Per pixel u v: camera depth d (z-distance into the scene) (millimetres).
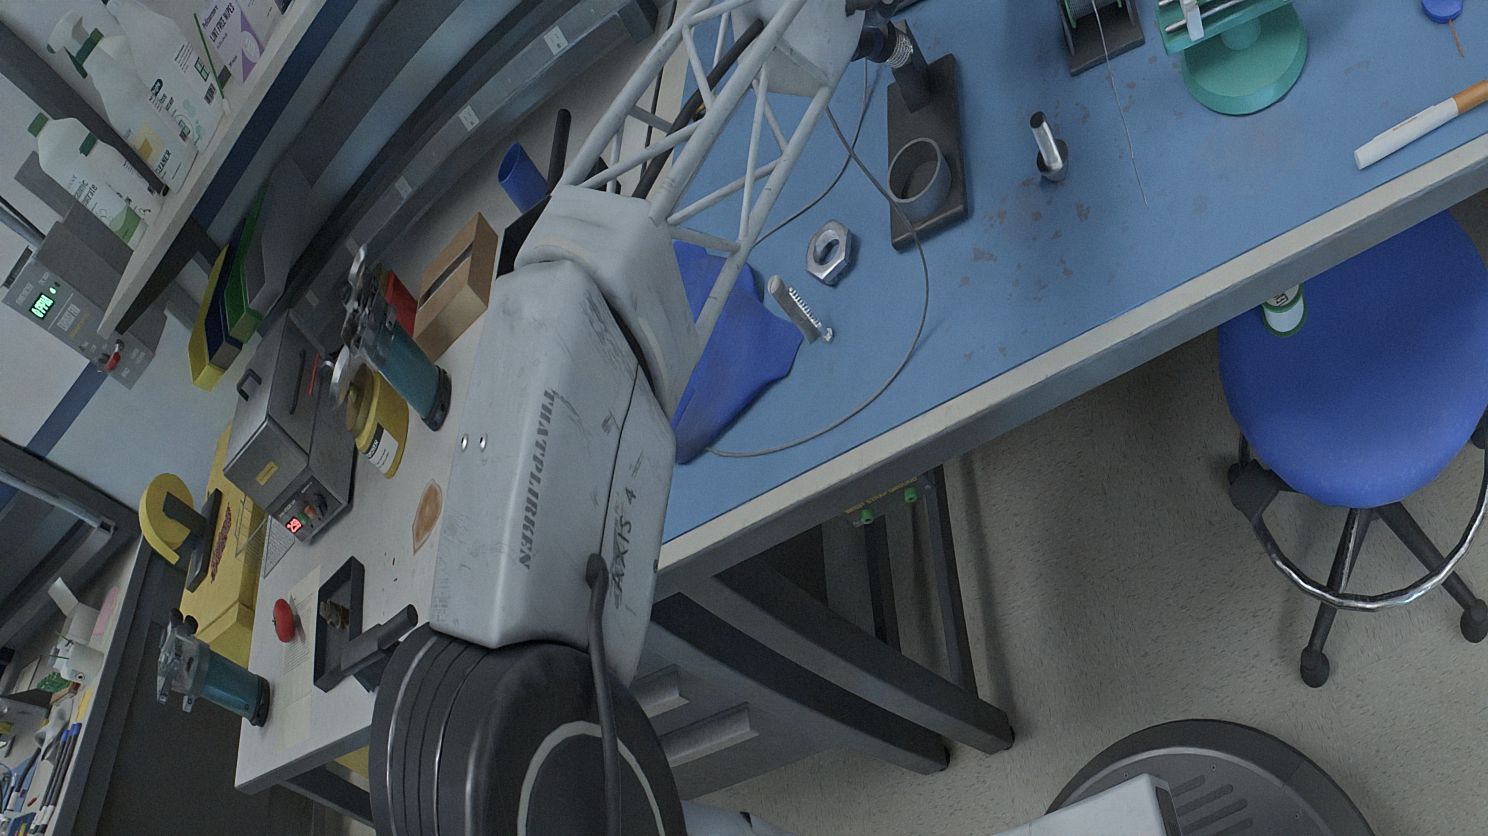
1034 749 1233
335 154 458
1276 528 1457
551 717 132
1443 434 930
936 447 594
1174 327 657
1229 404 962
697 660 655
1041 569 1390
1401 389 955
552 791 121
